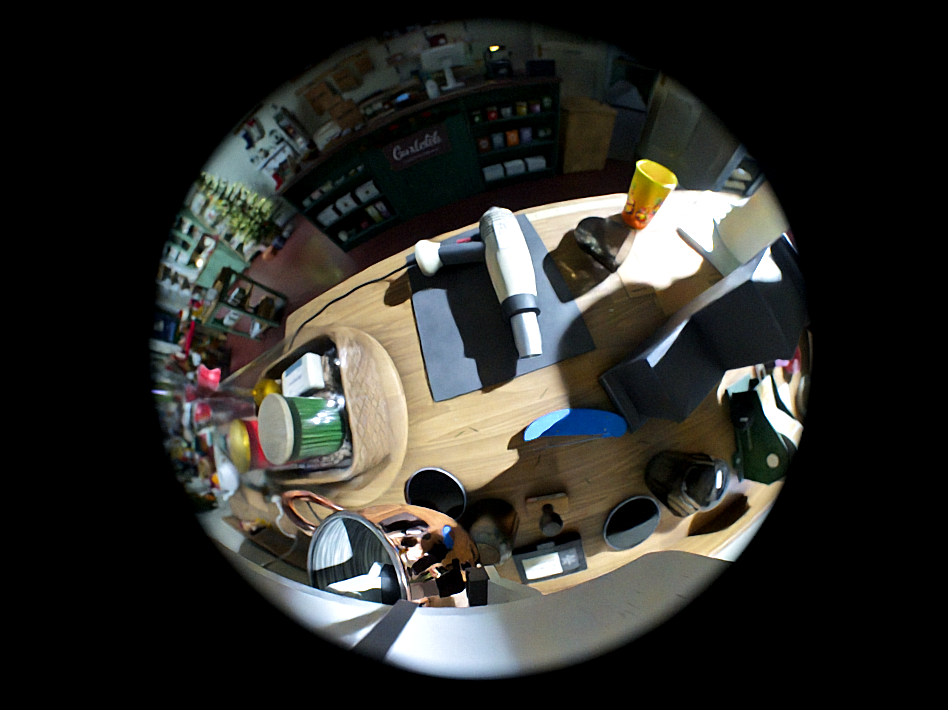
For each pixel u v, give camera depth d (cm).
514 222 31.6
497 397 31.9
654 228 32.9
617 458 26.0
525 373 31.6
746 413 17.4
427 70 67.1
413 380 35.1
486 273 36.8
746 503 14.3
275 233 219.9
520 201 151.7
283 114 95.8
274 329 181.0
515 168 143.2
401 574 5.3
